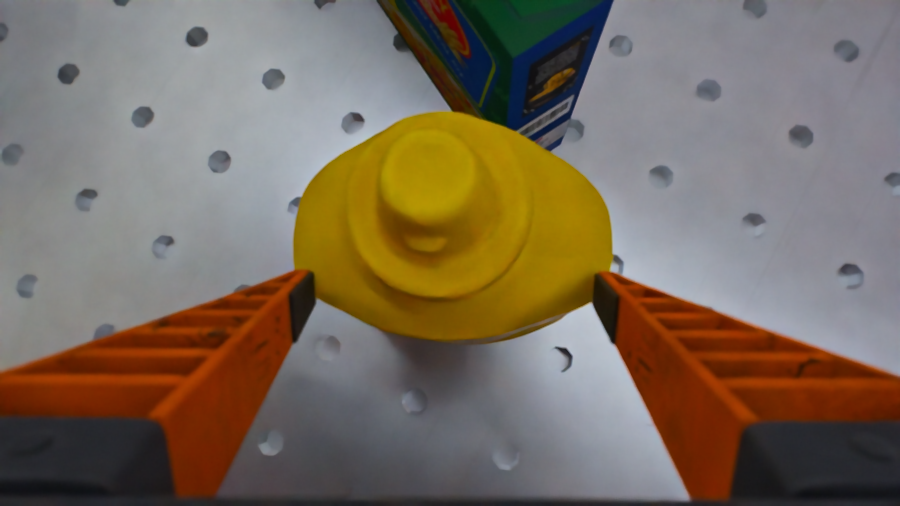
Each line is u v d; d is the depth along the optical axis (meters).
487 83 0.211
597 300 0.147
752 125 0.297
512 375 0.284
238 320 0.115
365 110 0.308
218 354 0.095
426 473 0.279
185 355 0.095
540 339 0.286
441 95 0.306
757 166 0.294
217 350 0.096
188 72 0.317
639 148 0.298
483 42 0.187
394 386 0.286
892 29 0.301
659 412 0.105
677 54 0.305
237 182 0.306
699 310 0.120
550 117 0.245
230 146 0.309
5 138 0.316
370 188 0.124
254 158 0.307
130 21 0.323
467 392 0.284
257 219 0.302
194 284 0.298
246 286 0.305
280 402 0.287
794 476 0.065
